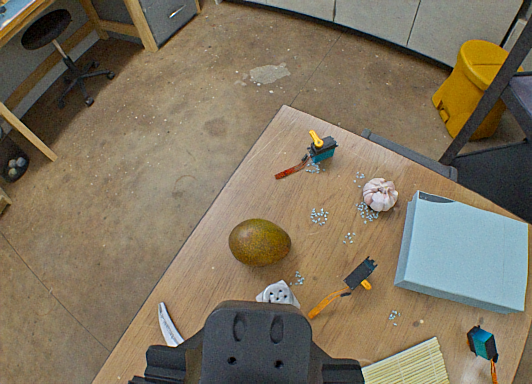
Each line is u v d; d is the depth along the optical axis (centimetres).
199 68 176.0
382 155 53.9
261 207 52.2
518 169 105.3
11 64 158.7
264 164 55.8
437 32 134.7
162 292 47.7
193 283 47.9
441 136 138.2
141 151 153.7
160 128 158.7
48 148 151.8
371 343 40.8
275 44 178.5
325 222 49.8
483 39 120.3
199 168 144.9
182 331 44.7
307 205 51.5
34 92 183.5
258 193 53.4
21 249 137.3
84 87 171.4
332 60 167.5
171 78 175.2
